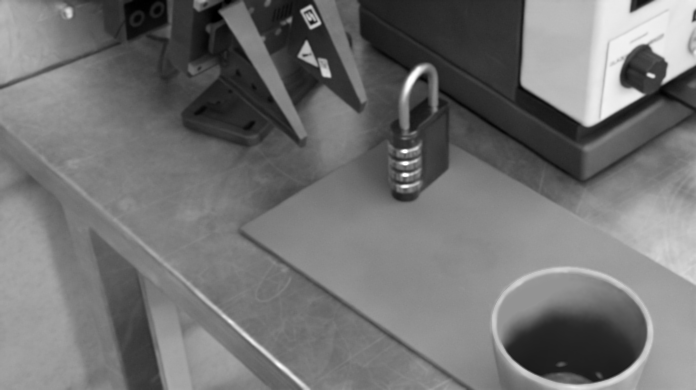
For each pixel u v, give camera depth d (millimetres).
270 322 903
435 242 973
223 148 1050
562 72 988
